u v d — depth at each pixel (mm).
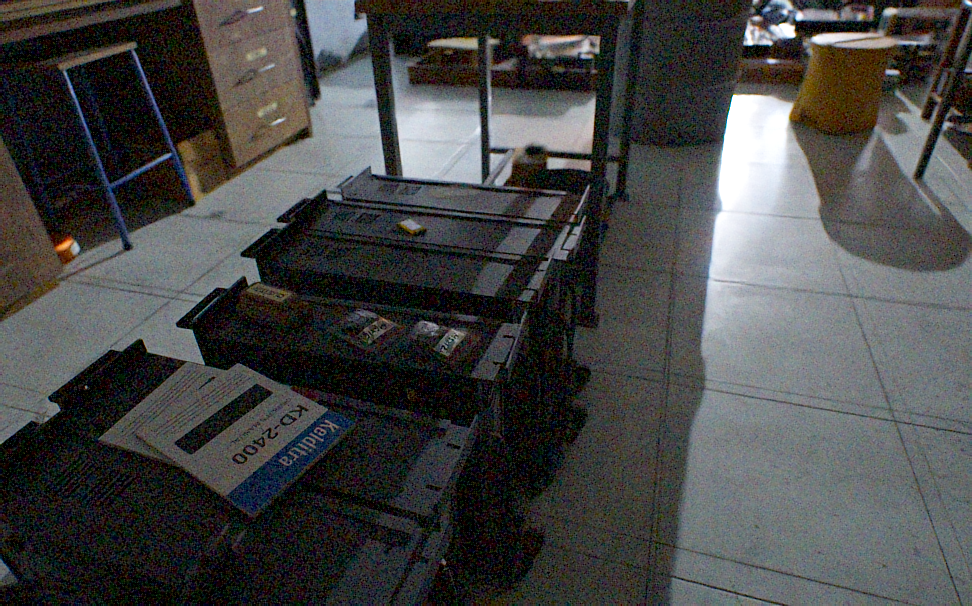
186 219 2414
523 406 1204
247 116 2704
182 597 546
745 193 2398
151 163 2291
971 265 1885
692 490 1221
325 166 2846
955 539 1107
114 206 2130
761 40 3816
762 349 1585
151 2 2156
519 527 1134
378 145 3064
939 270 1868
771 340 1615
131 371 856
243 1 2580
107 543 621
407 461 696
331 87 4099
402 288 1030
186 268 2078
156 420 747
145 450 715
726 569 1077
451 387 836
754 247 2035
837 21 3756
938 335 1603
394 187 1375
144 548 615
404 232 1184
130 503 663
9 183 1757
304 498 654
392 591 565
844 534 1125
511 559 1080
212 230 2320
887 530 1128
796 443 1313
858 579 1051
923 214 2185
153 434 727
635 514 1180
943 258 1926
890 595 1025
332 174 2756
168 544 617
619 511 1187
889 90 3380
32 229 1840
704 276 1896
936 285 1800
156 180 2548
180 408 763
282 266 1091
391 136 1588
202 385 809
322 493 679
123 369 855
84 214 2497
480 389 840
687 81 2702
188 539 621
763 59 3782
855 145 2786
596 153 1442
